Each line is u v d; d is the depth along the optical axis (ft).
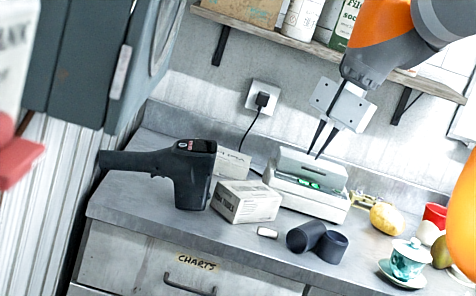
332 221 5.123
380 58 4.020
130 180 4.631
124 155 4.319
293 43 5.049
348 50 4.127
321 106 4.240
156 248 4.227
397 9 3.925
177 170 4.257
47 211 3.227
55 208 3.479
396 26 3.939
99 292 4.343
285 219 4.914
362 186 6.070
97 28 1.831
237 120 5.933
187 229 4.169
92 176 4.419
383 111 5.880
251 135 5.929
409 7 3.954
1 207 2.364
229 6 5.063
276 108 5.890
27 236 3.006
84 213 4.534
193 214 4.428
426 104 5.852
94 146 4.156
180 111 5.869
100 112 1.910
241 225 4.523
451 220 2.485
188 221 4.291
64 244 4.146
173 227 4.131
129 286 4.322
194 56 5.751
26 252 3.093
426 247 5.375
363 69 4.049
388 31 3.951
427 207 5.367
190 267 4.268
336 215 5.103
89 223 4.250
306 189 5.038
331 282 4.236
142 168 4.325
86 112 1.911
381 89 5.816
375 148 5.995
